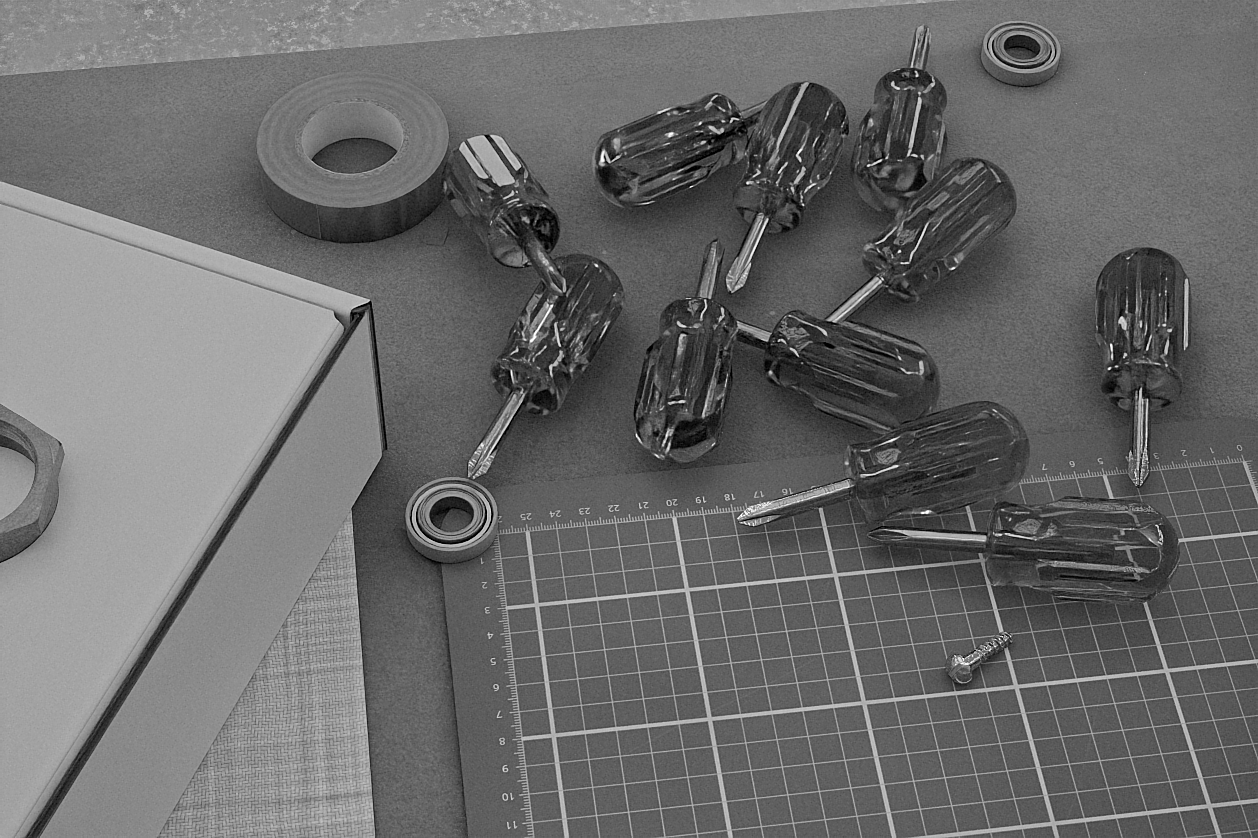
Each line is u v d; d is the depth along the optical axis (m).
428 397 0.835
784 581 0.785
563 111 0.926
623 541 0.794
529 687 0.758
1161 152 0.916
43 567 0.687
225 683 0.736
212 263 0.761
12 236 0.768
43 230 0.769
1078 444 0.822
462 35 2.122
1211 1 0.970
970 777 0.739
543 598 0.779
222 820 0.728
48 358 0.736
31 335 0.742
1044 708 0.755
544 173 0.904
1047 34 0.947
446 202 0.894
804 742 0.747
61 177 0.900
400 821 0.731
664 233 0.886
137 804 0.697
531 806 0.731
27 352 0.737
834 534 0.797
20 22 2.126
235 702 0.750
